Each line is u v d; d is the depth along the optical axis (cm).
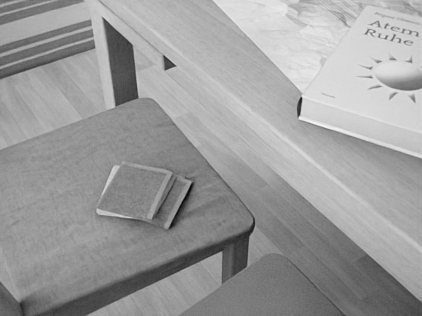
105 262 78.5
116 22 79.9
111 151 97.2
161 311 123.0
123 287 80.8
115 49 104.4
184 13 73.7
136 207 84.4
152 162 94.9
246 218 85.0
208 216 85.3
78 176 92.2
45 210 86.2
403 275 56.0
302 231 141.0
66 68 201.0
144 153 96.8
